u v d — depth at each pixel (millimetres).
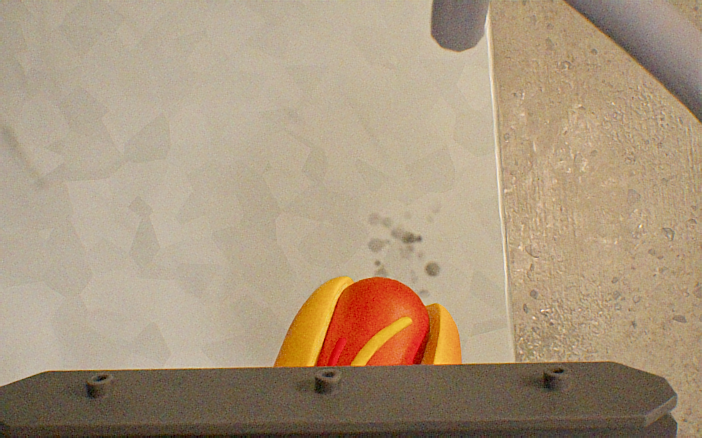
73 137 401
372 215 412
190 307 397
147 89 407
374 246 411
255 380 174
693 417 1311
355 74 420
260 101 413
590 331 1309
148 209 400
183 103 409
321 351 240
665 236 1342
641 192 1347
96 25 409
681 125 1369
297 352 236
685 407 1311
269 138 411
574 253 1322
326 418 160
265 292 402
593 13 80
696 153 1366
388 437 170
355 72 420
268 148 411
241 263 402
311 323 238
